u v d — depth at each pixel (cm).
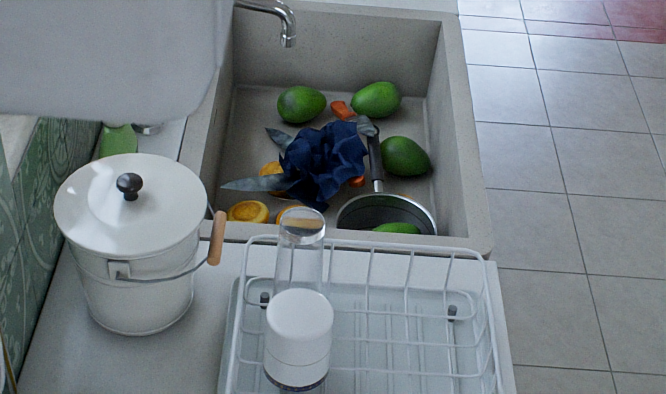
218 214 114.0
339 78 183.5
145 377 110.7
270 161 168.8
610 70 331.5
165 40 48.7
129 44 48.5
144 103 51.1
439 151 163.8
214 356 113.7
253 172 166.2
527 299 247.2
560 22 353.7
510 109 309.8
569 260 259.3
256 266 125.3
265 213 153.1
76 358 112.1
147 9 47.2
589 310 246.0
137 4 46.9
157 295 109.8
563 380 228.3
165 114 52.4
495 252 259.4
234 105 180.3
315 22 175.5
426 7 178.6
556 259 259.2
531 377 228.3
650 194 282.8
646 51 342.5
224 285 122.4
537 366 231.1
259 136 173.8
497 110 308.9
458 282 125.9
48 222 118.5
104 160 113.1
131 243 103.0
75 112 52.2
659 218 275.0
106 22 47.6
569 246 263.4
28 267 111.1
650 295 251.7
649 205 279.0
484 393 108.4
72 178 110.3
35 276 114.3
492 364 114.0
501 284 250.6
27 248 110.1
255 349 114.6
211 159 152.2
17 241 106.1
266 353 105.6
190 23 48.7
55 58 49.2
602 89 322.3
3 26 48.0
